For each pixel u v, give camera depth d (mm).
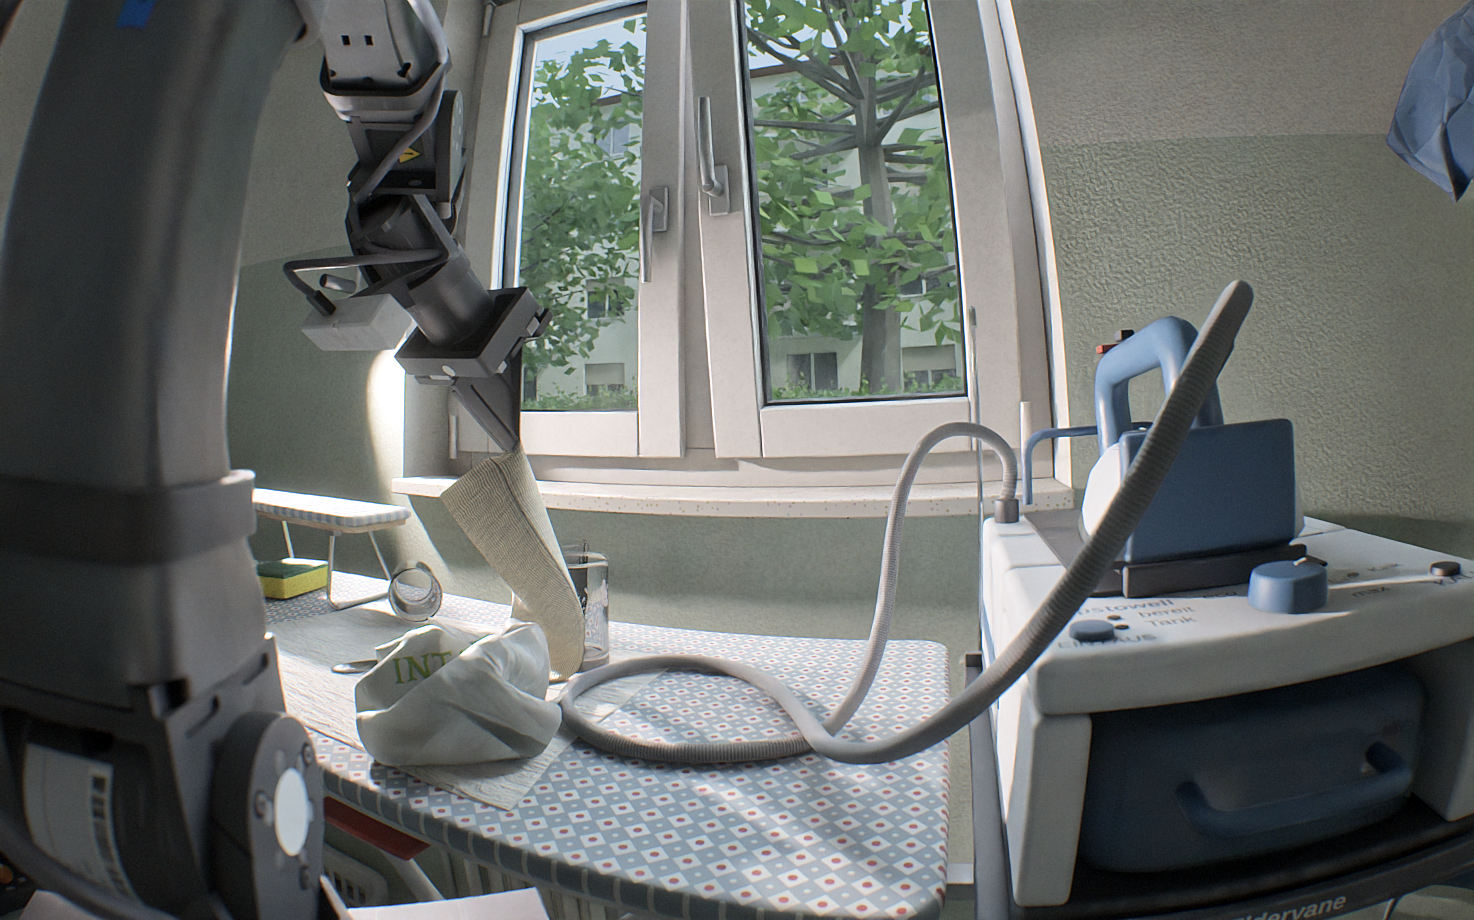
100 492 78
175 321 100
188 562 94
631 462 984
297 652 459
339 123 1170
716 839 268
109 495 79
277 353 1123
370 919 160
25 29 885
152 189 94
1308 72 676
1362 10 654
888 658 529
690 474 954
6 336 78
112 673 72
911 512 726
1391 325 601
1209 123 714
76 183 87
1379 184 627
